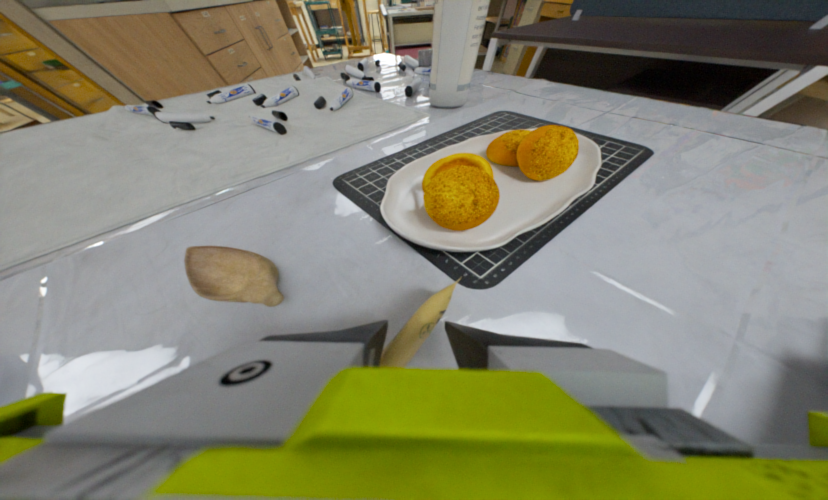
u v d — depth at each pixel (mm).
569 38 704
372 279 166
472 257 171
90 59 933
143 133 365
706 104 605
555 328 137
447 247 148
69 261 190
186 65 987
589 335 134
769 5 646
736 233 178
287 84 491
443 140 298
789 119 1060
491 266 165
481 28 275
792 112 1049
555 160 187
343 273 171
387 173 252
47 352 142
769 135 273
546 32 782
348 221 208
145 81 1035
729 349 125
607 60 955
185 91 1091
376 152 290
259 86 514
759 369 119
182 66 989
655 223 189
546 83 437
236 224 212
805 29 623
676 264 162
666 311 141
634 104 352
